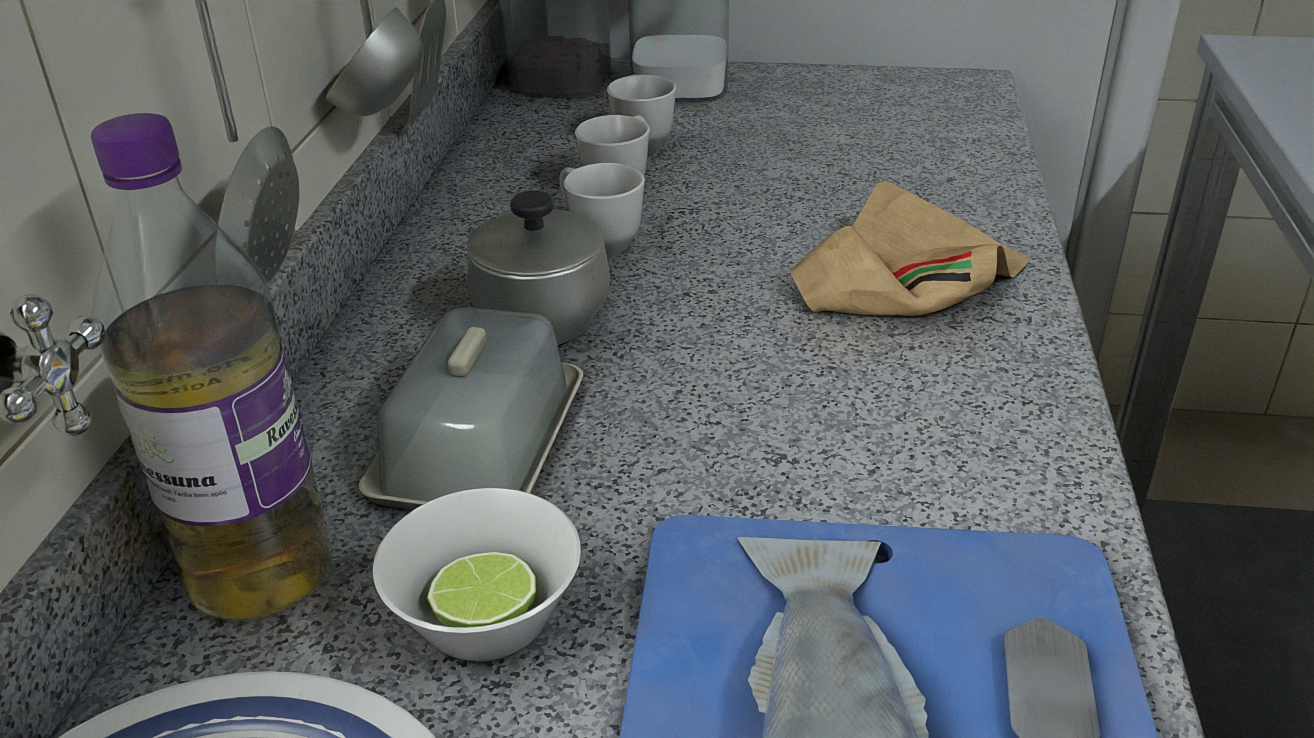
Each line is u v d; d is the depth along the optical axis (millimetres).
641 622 585
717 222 954
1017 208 962
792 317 833
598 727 545
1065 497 669
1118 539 640
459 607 570
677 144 1081
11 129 516
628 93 1076
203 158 678
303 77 802
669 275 885
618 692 562
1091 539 641
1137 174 1291
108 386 600
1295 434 2118
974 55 1240
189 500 554
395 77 798
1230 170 1299
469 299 863
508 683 568
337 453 717
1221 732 1307
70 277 563
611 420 739
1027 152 1051
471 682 569
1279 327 2060
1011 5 1206
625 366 787
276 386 551
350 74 786
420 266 905
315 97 823
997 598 593
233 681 527
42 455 551
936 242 900
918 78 1203
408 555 589
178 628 602
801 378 771
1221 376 2132
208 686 525
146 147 479
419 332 828
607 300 858
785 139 1085
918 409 741
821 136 1089
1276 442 2100
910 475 688
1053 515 657
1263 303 2038
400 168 955
